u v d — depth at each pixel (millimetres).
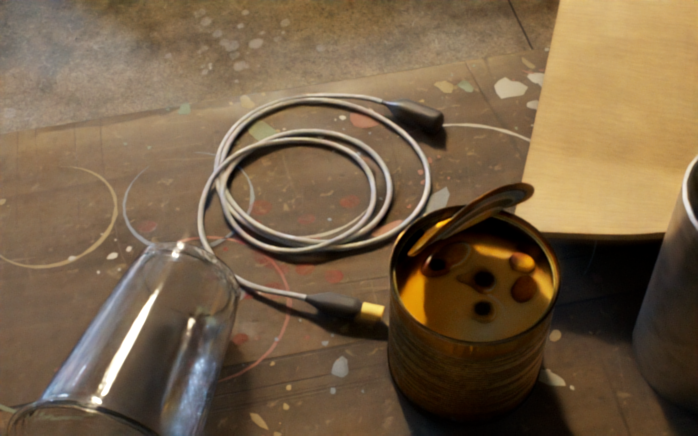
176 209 643
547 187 628
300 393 558
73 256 621
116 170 665
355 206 641
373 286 602
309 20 2134
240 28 2123
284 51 2075
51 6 2182
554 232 577
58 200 650
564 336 577
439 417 542
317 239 625
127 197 650
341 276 607
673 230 487
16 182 661
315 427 545
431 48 2070
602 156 656
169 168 665
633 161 653
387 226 630
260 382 563
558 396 553
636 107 679
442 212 530
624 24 740
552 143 664
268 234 623
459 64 722
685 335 505
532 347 501
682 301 493
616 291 596
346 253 618
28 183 660
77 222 638
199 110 699
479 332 497
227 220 637
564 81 694
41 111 1981
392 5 2158
